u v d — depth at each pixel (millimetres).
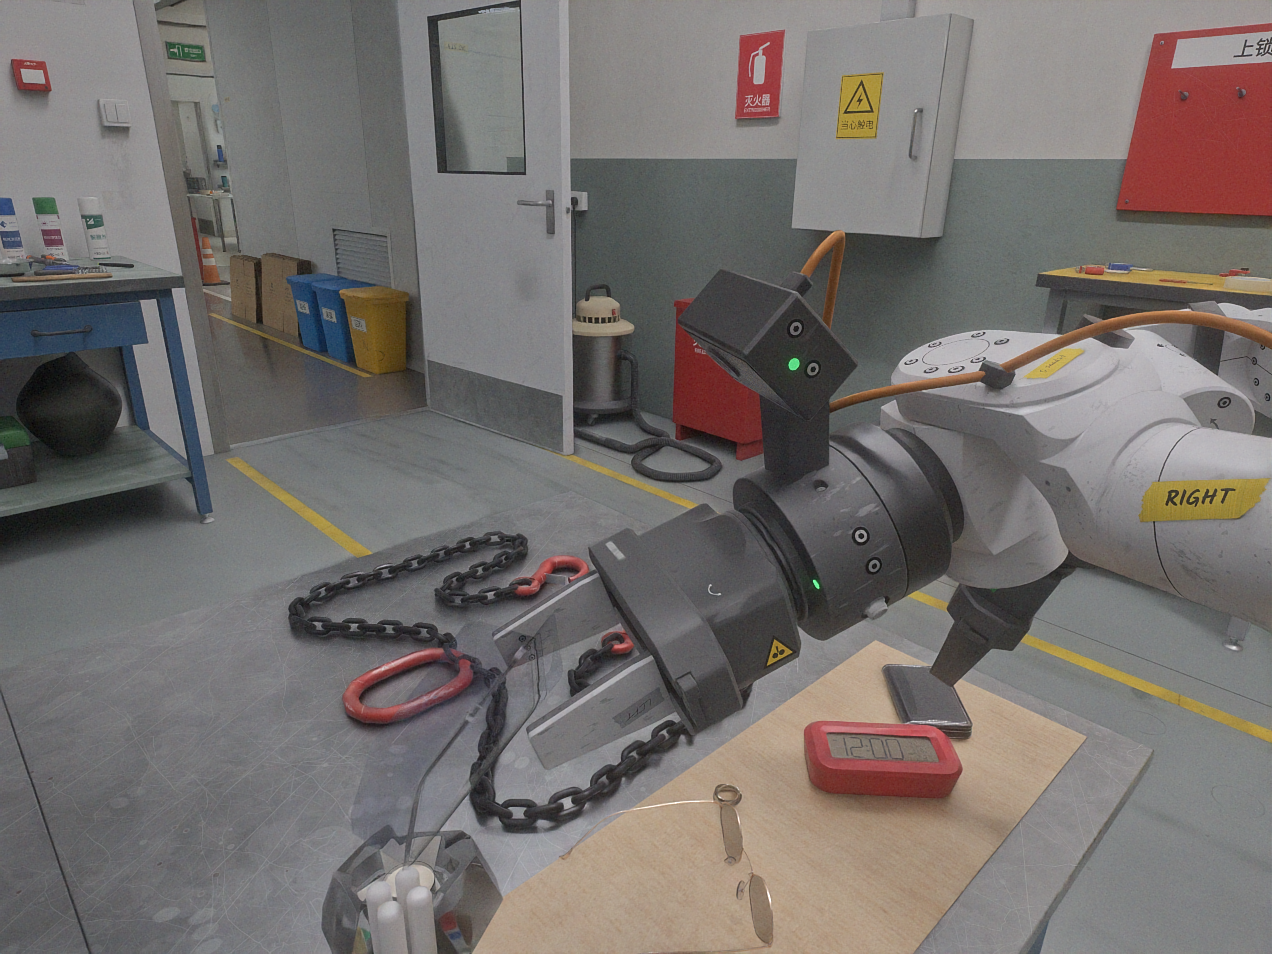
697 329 341
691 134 3447
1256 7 2042
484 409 3691
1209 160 2170
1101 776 741
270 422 3785
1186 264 2274
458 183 3404
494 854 644
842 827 675
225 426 3354
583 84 3850
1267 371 536
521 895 606
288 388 4371
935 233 2722
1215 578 274
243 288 6267
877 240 2939
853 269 3037
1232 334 543
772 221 3250
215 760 739
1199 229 2234
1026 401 326
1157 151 2250
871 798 708
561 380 3292
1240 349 552
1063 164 2441
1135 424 311
